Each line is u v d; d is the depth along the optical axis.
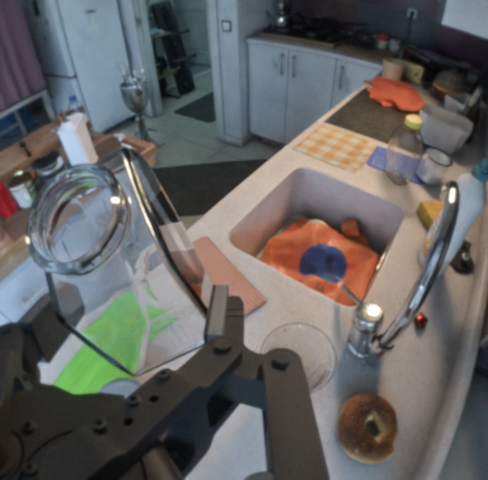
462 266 0.573
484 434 0.374
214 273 0.580
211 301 0.120
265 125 2.411
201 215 1.999
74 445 0.051
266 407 0.073
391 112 1.085
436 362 0.449
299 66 1.898
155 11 2.747
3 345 0.086
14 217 0.798
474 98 0.858
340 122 1.005
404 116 1.067
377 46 1.821
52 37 1.946
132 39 2.444
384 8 1.749
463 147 0.930
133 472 0.054
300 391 0.077
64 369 0.444
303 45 1.802
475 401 0.416
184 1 3.641
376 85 1.269
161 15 2.816
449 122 0.903
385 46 1.786
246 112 2.397
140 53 2.494
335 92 1.875
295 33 1.832
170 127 2.856
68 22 1.888
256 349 0.483
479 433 0.377
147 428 0.060
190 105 3.189
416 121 0.638
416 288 0.341
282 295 0.552
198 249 0.617
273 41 1.873
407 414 0.396
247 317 0.523
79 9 1.897
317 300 0.543
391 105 1.128
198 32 3.915
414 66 1.309
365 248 0.782
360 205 0.788
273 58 1.965
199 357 0.089
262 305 0.539
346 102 1.130
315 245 0.763
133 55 2.581
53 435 0.059
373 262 0.744
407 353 0.465
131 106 2.088
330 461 0.360
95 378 0.437
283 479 0.053
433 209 0.654
